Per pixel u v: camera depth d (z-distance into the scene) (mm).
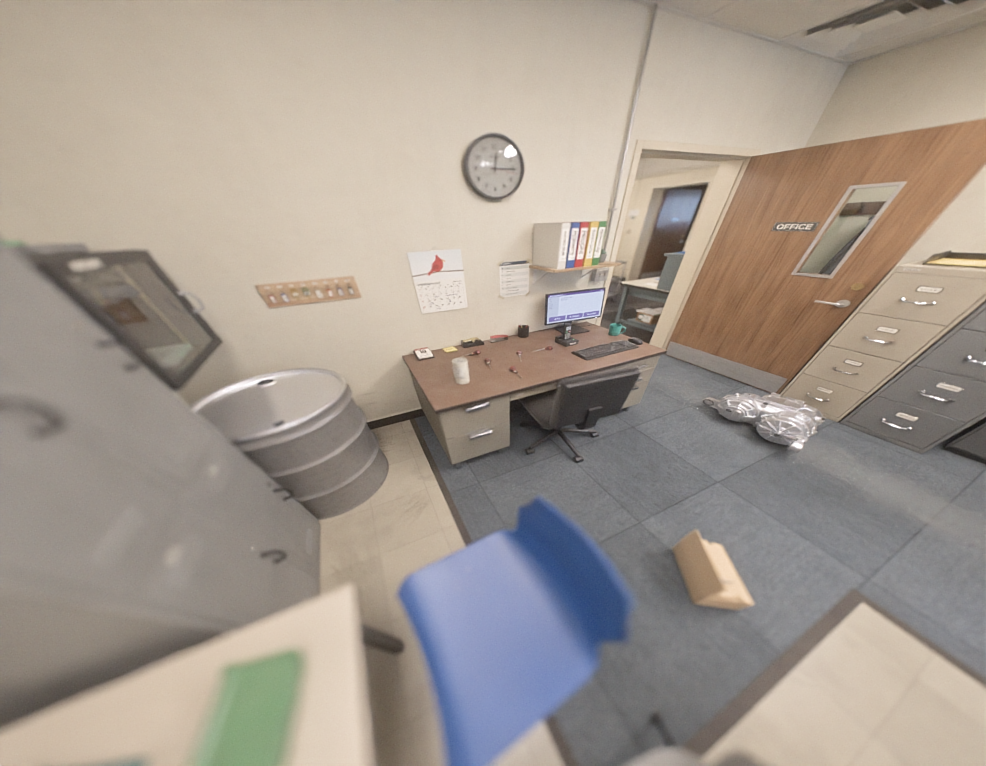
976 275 1435
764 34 1551
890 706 897
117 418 648
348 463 1425
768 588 1188
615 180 1754
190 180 1081
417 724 896
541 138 1457
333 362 1749
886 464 1738
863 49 1736
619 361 1728
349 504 1555
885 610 1109
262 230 1249
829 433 1994
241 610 773
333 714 515
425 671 1001
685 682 957
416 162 1316
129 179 1023
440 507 1576
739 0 1290
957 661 979
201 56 930
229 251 1248
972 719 869
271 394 1355
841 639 1040
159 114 965
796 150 1834
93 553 507
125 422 663
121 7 829
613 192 1797
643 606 1147
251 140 1080
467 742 622
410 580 902
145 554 591
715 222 2374
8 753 488
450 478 1752
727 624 1088
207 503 805
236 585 790
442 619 825
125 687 554
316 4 955
